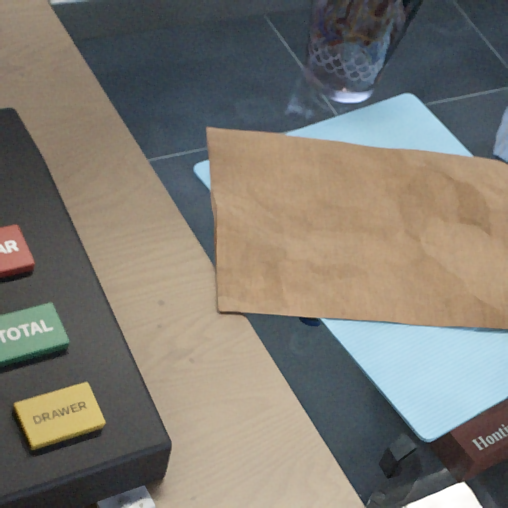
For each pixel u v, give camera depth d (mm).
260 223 776
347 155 832
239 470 671
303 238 780
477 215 835
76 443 601
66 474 594
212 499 656
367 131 862
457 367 758
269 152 816
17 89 791
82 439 603
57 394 598
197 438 676
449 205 833
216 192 781
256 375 713
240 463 674
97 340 625
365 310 758
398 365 745
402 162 849
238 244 761
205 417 685
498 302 788
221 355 714
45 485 588
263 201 790
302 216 791
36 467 589
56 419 593
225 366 710
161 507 644
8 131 652
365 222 799
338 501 679
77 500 617
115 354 626
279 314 741
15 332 600
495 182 859
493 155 891
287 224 783
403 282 783
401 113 885
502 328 783
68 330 620
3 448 585
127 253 738
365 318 756
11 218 629
